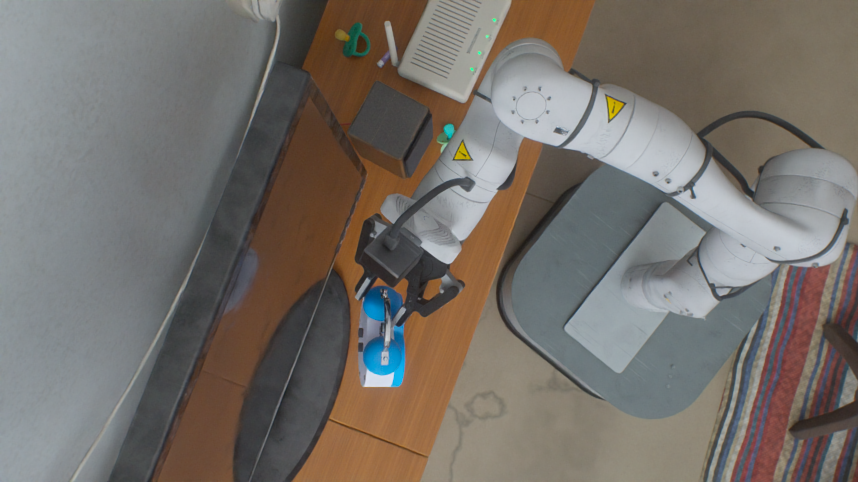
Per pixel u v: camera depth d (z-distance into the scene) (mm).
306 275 821
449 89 1034
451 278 715
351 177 874
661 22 1710
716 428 1619
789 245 623
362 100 1070
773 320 1638
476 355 1647
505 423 1633
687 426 1626
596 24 1712
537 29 1076
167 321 1014
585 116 574
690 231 1355
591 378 1344
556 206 1635
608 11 1714
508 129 643
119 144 776
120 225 845
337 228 907
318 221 777
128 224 864
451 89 1034
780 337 1635
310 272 838
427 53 1039
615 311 1344
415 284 719
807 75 1693
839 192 616
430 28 1042
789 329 1636
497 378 1642
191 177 997
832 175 618
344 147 772
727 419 1620
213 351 565
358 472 1022
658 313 1343
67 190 710
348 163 824
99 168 754
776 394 1624
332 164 743
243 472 881
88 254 796
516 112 566
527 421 1632
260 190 544
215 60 936
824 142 1678
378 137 912
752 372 1629
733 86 1693
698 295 1017
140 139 817
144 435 528
